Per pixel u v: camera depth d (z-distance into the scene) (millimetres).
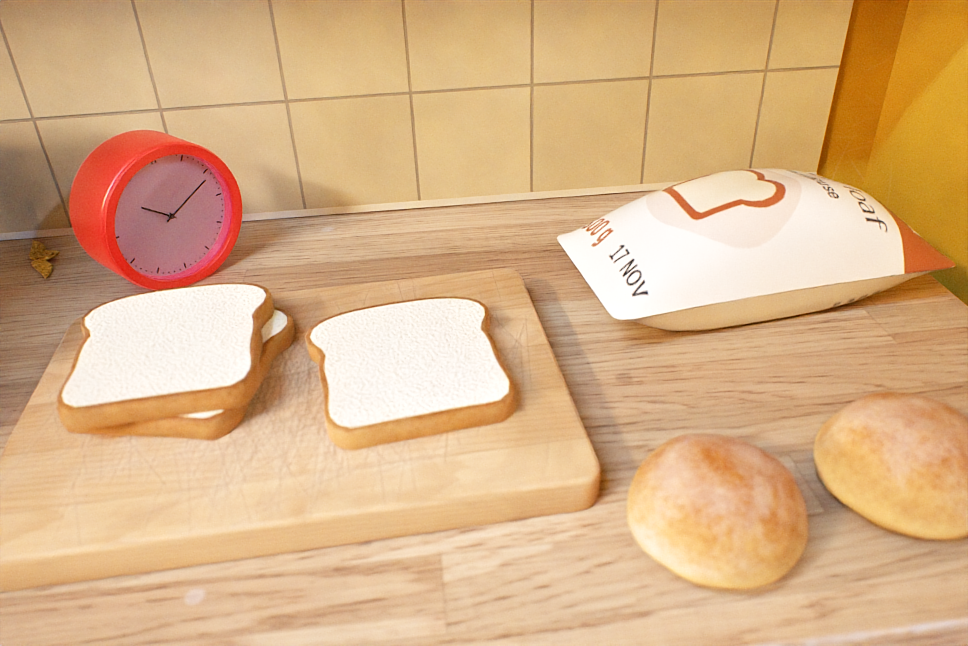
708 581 313
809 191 474
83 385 389
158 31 570
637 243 475
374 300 499
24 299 560
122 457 380
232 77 594
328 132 626
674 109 646
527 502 359
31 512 351
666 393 443
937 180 610
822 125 668
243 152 628
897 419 346
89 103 593
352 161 642
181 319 439
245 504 351
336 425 376
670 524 317
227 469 371
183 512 348
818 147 679
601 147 658
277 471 368
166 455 381
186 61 584
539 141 649
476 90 620
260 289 464
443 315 457
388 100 617
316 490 357
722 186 485
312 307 494
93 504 354
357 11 577
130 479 367
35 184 624
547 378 423
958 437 337
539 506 361
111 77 585
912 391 436
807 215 466
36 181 623
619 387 449
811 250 467
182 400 381
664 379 454
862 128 683
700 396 439
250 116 612
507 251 596
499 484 356
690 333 493
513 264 578
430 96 619
